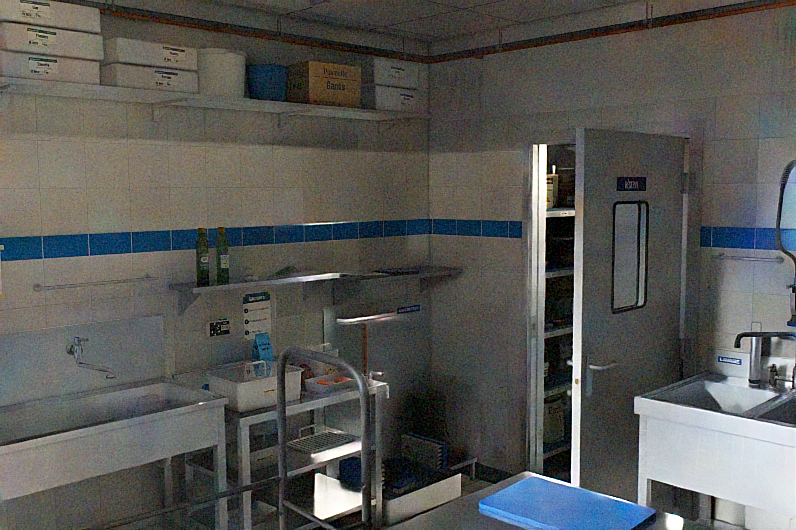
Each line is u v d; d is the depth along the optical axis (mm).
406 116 4433
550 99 4331
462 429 4970
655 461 3295
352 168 4566
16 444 2807
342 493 4160
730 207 3675
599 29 4021
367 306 4701
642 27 3803
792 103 3451
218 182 3954
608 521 2073
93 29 3186
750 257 3574
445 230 4950
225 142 3967
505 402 4709
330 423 4556
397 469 4700
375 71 4256
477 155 4724
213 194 3938
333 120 4445
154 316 3744
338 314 4546
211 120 3904
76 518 3553
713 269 3754
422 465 4832
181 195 3816
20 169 3291
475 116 4713
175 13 3734
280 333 4281
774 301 3565
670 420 3212
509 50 4371
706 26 3693
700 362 3833
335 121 4456
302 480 4351
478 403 4860
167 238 3778
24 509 3390
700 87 3735
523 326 4558
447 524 2098
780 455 2932
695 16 3623
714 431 3105
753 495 3014
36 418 3289
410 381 5002
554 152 8339
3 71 2957
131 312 3674
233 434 4111
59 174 3404
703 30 3705
